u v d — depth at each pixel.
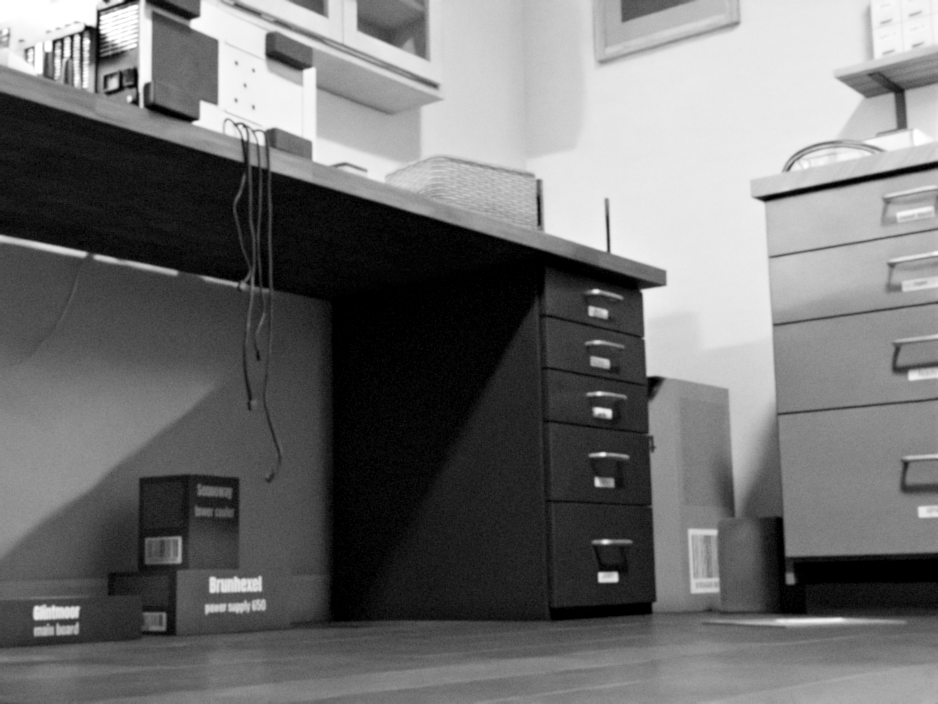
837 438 2.653
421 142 3.561
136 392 2.754
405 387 2.997
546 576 2.726
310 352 3.153
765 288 3.429
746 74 3.528
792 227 2.759
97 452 2.664
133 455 2.730
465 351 2.907
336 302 3.151
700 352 3.520
